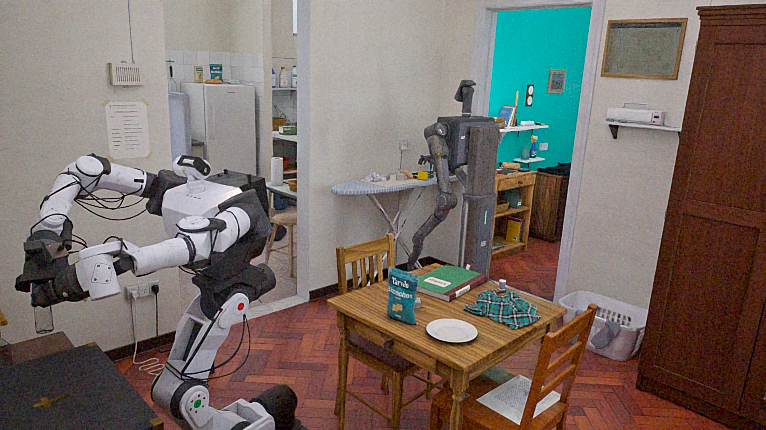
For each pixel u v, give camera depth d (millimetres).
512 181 4937
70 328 2964
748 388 2670
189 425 1881
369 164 4198
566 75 5868
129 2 2805
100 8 2728
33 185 2697
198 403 1873
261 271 2046
